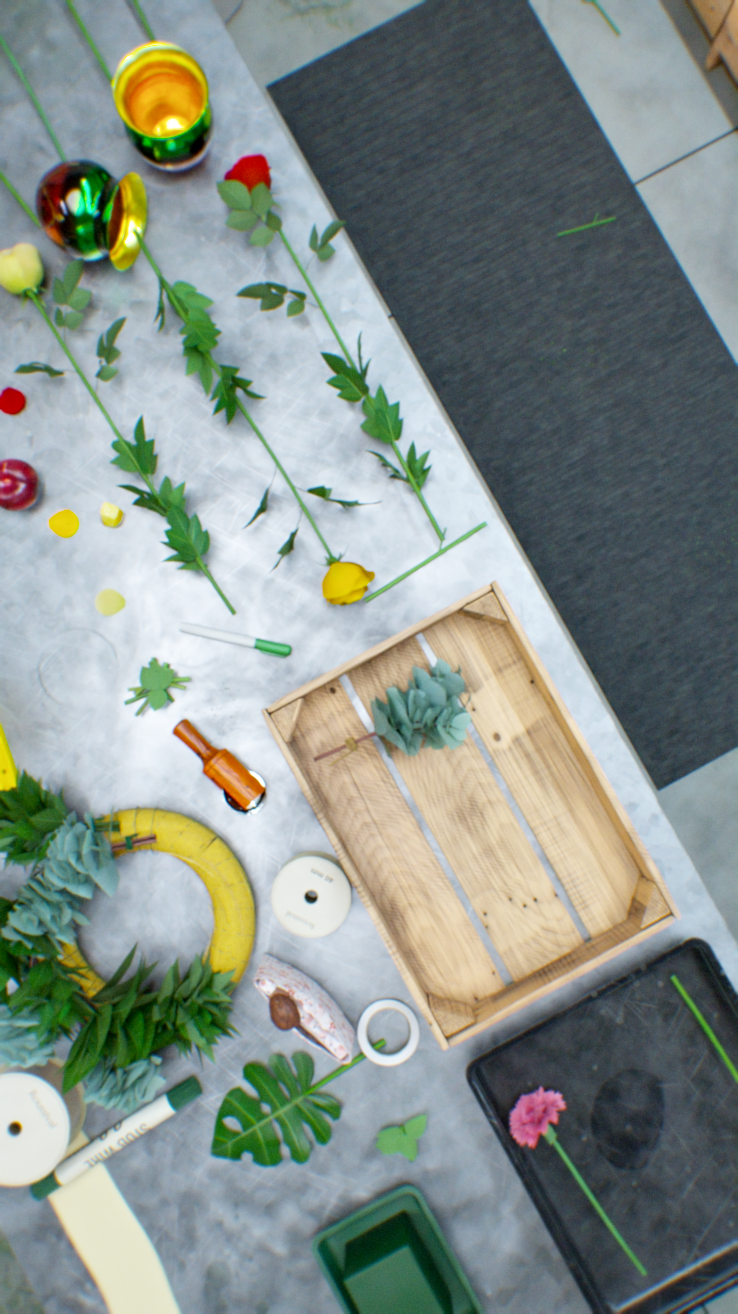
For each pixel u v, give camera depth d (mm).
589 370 2027
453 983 1085
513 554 1113
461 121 2051
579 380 2028
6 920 1017
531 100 2051
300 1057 1082
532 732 1096
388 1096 1088
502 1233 1082
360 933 1096
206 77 1030
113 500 1116
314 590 1111
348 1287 1003
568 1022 1087
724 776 1999
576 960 1045
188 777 1103
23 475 1072
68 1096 1057
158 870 1099
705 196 2048
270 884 1098
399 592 1111
